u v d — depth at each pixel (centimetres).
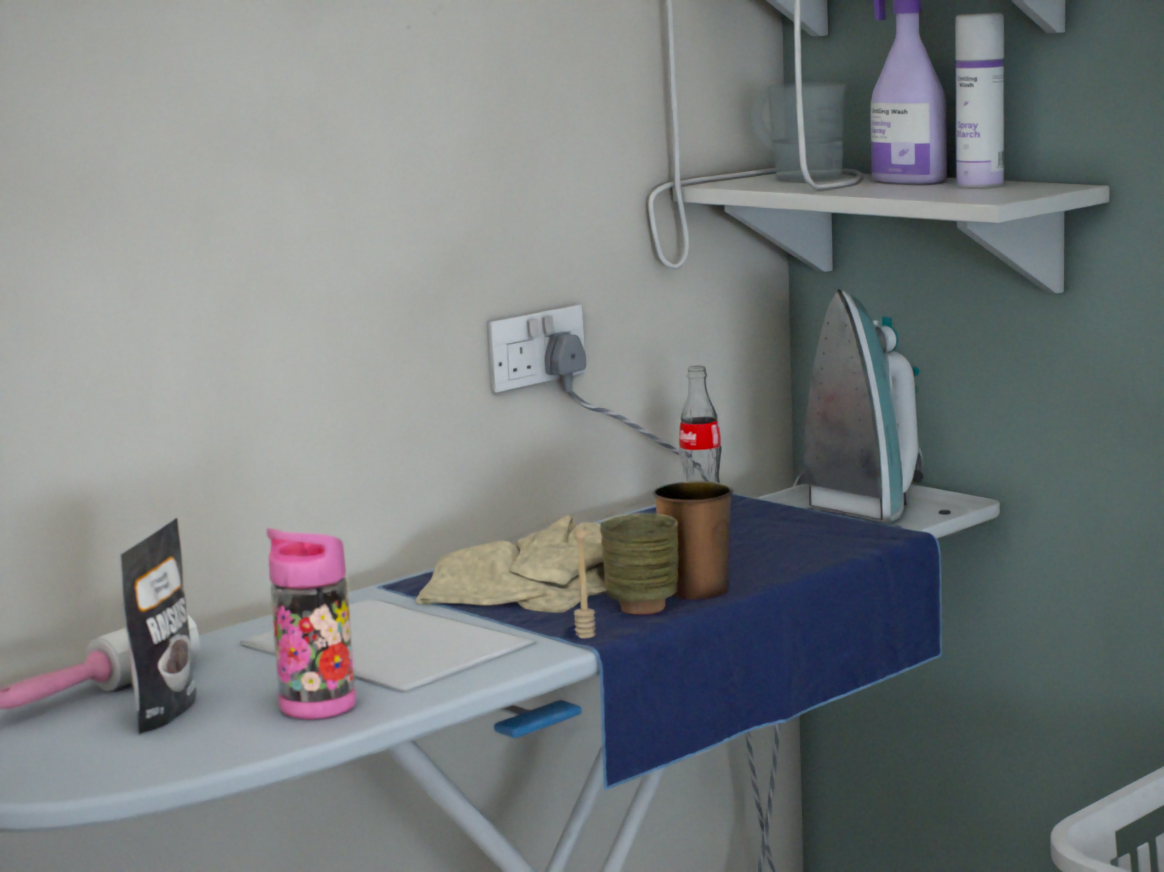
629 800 271.5
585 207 252.4
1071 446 250.8
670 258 263.6
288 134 221.6
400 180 232.6
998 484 259.9
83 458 209.8
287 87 220.7
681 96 261.1
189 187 214.1
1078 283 245.8
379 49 228.3
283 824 233.2
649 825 274.8
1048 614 257.9
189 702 192.4
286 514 227.9
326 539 184.7
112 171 207.8
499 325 244.2
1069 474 251.8
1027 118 246.8
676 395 267.6
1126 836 255.4
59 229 204.6
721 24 264.3
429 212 236.0
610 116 253.2
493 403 246.4
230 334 219.9
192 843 225.1
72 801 171.8
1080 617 254.5
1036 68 244.6
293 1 219.8
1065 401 250.2
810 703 225.7
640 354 262.1
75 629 211.8
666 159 260.8
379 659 202.3
